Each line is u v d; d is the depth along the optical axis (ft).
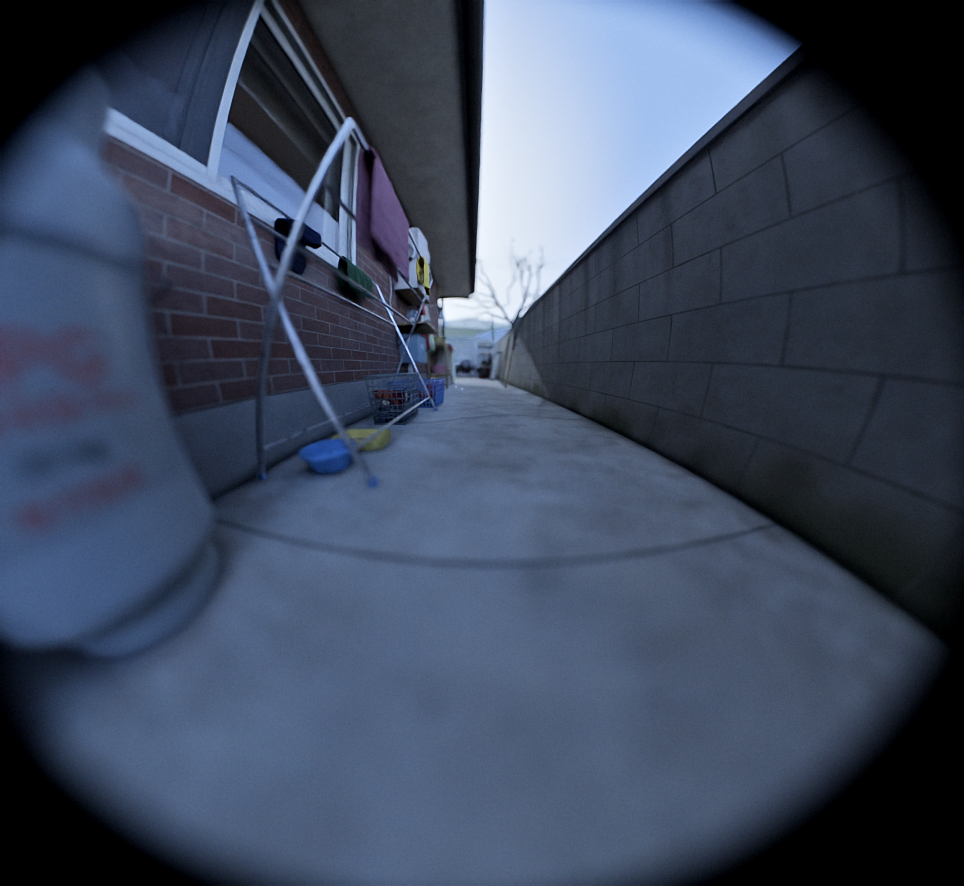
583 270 3.584
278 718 0.295
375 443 2.547
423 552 1.086
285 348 2.208
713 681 0.294
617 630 0.584
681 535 0.996
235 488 1.592
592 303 3.524
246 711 0.282
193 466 1.220
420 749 0.283
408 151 2.944
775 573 0.545
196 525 0.631
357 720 0.342
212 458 1.393
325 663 0.501
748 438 1.146
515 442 2.796
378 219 1.262
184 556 0.524
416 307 7.708
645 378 2.453
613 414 3.264
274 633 0.565
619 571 0.858
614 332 3.017
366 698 0.411
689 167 0.857
